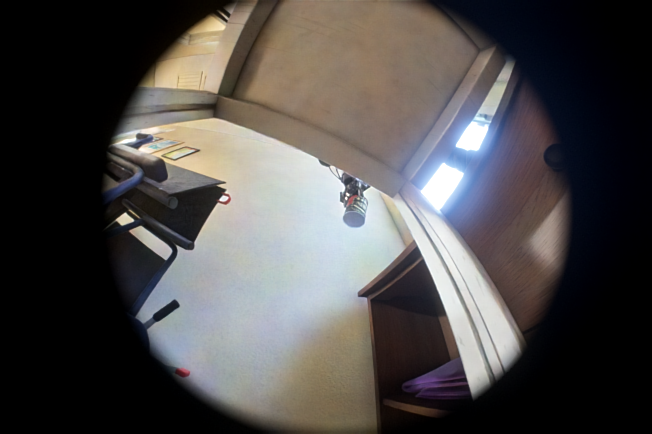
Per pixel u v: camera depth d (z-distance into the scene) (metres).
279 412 0.101
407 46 0.102
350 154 0.177
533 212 0.074
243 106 0.132
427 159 0.174
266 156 1.214
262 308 0.321
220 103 0.123
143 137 0.185
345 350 0.292
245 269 0.394
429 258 0.113
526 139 0.078
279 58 0.120
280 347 0.249
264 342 0.243
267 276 0.412
